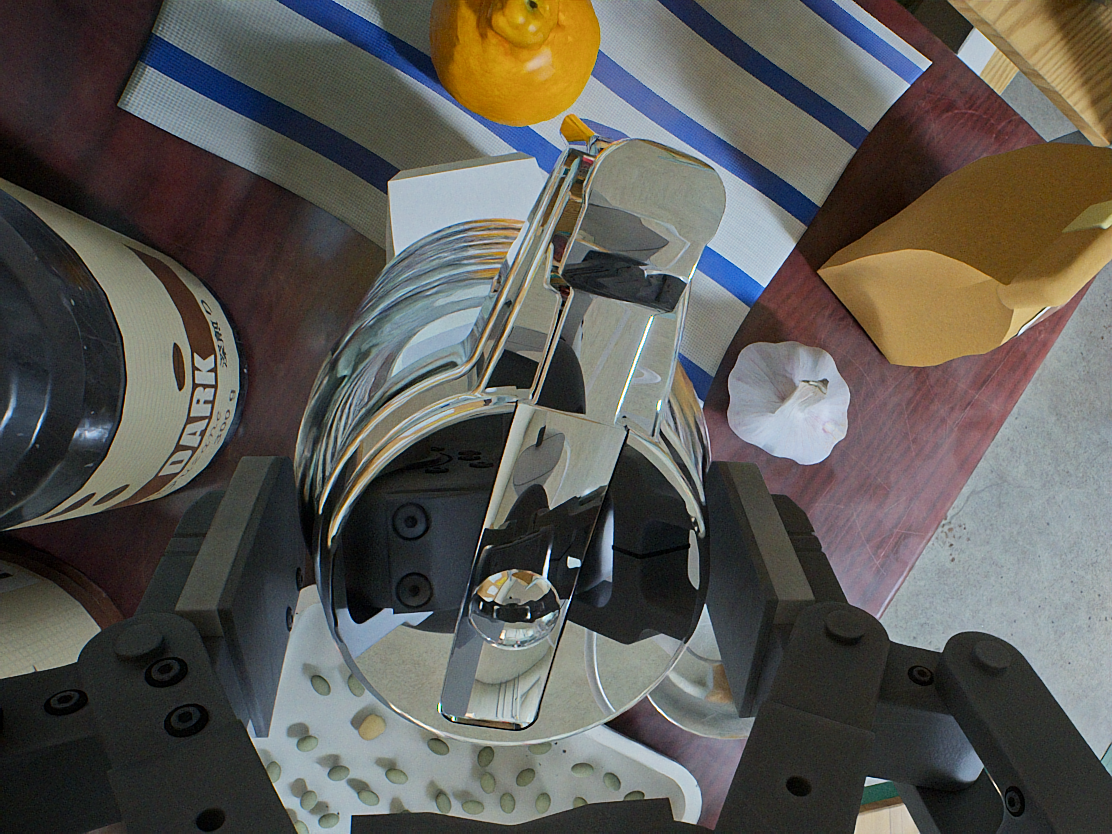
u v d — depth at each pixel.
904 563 0.462
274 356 0.313
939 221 0.313
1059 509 1.556
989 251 0.294
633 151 0.082
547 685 0.114
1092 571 1.621
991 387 0.457
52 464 0.186
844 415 0.391
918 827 0.116
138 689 0.069
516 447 0.096
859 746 0.085
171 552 0.090
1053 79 0.403
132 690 0.069
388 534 0.094
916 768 0.113
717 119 0.363
